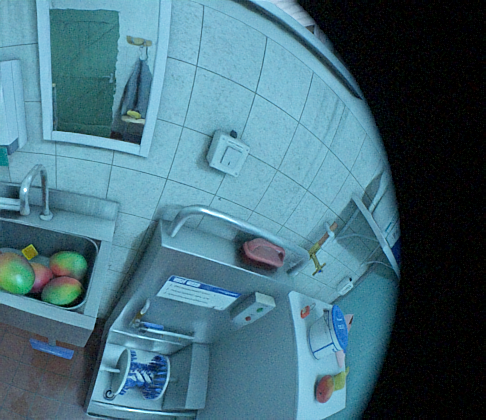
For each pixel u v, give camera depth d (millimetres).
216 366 822
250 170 349
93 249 612
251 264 456
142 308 785
